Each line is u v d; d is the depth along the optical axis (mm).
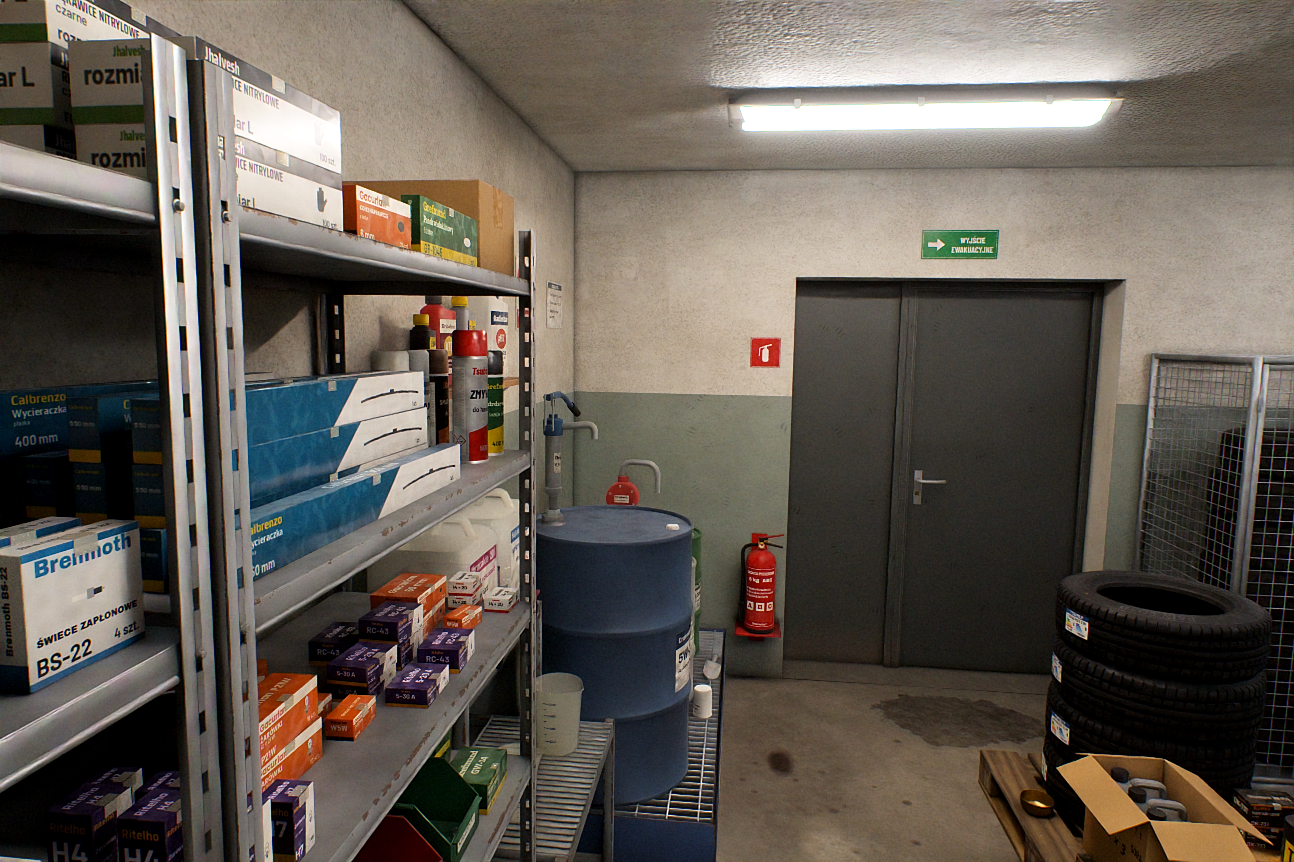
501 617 1584
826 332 4290
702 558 4243
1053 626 4322
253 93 736
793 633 4492
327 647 1338
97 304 1089
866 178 3937
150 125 599
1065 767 2460
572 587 2557
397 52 1994
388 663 1259
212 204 626
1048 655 4342
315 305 1645
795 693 4088
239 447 668
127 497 746
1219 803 2251
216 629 663
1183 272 3818
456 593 1616
